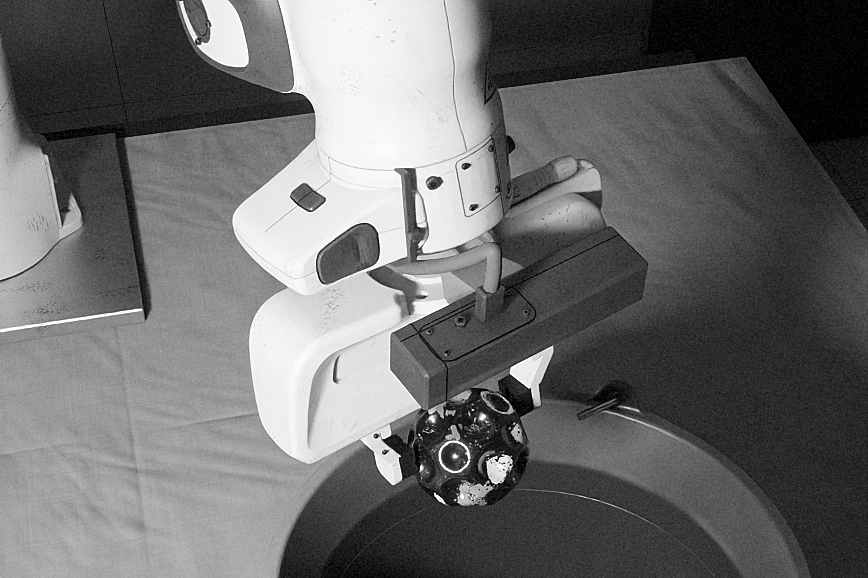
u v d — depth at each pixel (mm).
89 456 1318
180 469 1308
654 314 1452
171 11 3309
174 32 3250
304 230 736
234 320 1442
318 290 736
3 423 1346
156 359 1404
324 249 728
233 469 1309
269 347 777
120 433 1338
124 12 3305
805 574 941
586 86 1723
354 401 795
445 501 854
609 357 1409
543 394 1051
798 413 1360
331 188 749
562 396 1049
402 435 1032
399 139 723
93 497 1285
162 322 1440
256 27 734
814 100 2908
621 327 1439
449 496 849
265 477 1302
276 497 1286
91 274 1463
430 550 1086
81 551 1244
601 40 3237
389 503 1039
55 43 3217
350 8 688
